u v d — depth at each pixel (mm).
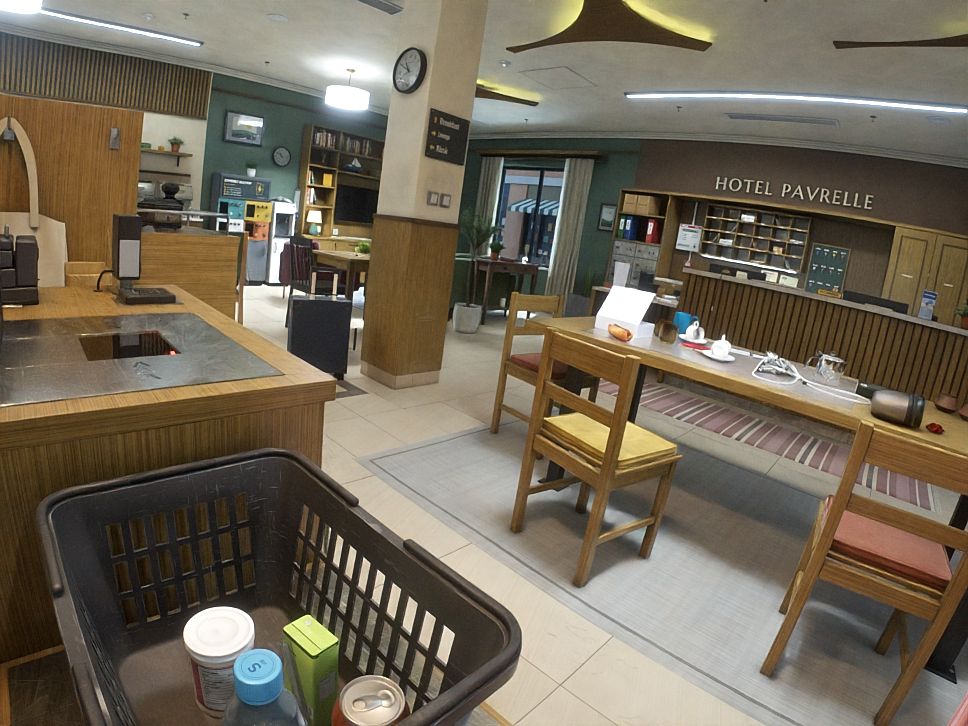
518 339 5760
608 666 1332
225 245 1650
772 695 1229
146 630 488
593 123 6907
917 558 1118
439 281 3472
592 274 7727
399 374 3434
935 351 3089
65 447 438
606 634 1461
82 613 360
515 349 5221
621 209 6925
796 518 2316
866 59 2990
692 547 1988
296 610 576
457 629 408
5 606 415
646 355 1918
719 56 3730
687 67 4140
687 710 1185
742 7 2836
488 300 6760
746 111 4959
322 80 6360
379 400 3202
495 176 8637
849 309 3516
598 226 7547
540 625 1473
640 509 2263
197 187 6188
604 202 7466
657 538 2031
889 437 1085
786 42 3146
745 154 5981
